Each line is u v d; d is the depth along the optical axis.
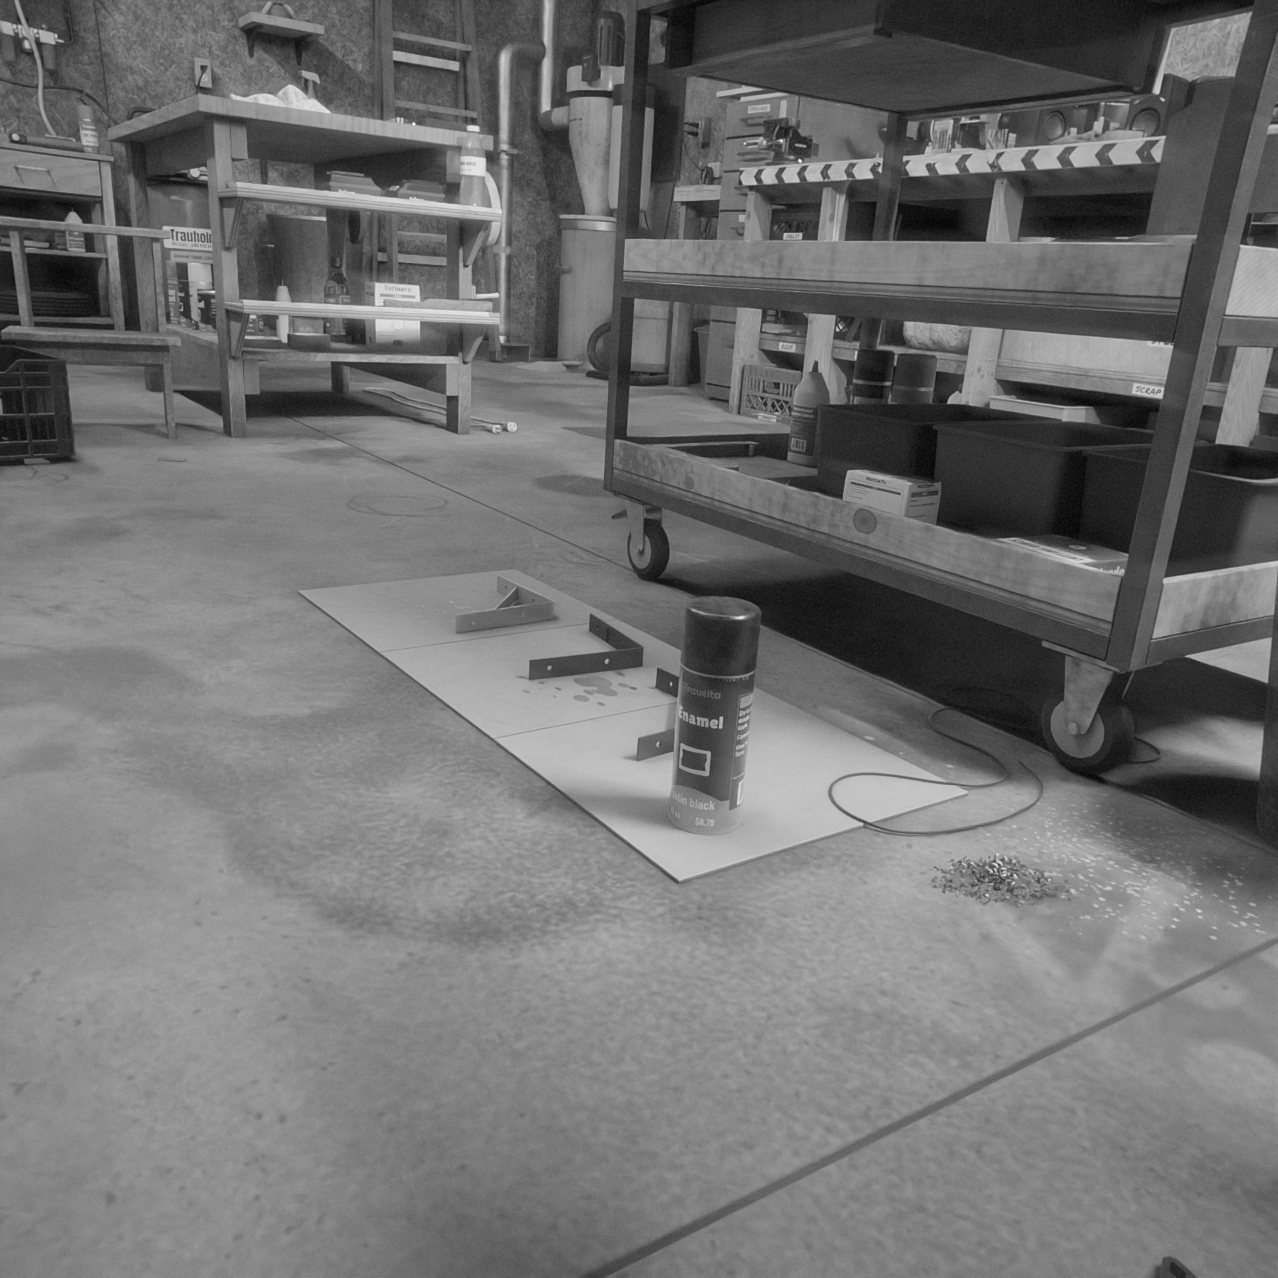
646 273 1.610
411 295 3.142
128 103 4.966
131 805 0.952
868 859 0.940
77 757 1.035
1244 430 2.678
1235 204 0.914
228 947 0.766
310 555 1.793
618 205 1.646
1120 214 3.604
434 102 5.677
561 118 5.665
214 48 5.082
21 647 1.305
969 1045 0.715
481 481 2.527
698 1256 0.548
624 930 0.814
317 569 1.714
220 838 0.908
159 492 2.181
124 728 1.103
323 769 1.041
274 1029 0.688
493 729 1.146
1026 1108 0.663
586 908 0.839
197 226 4.844
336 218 3.842
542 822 0.966
